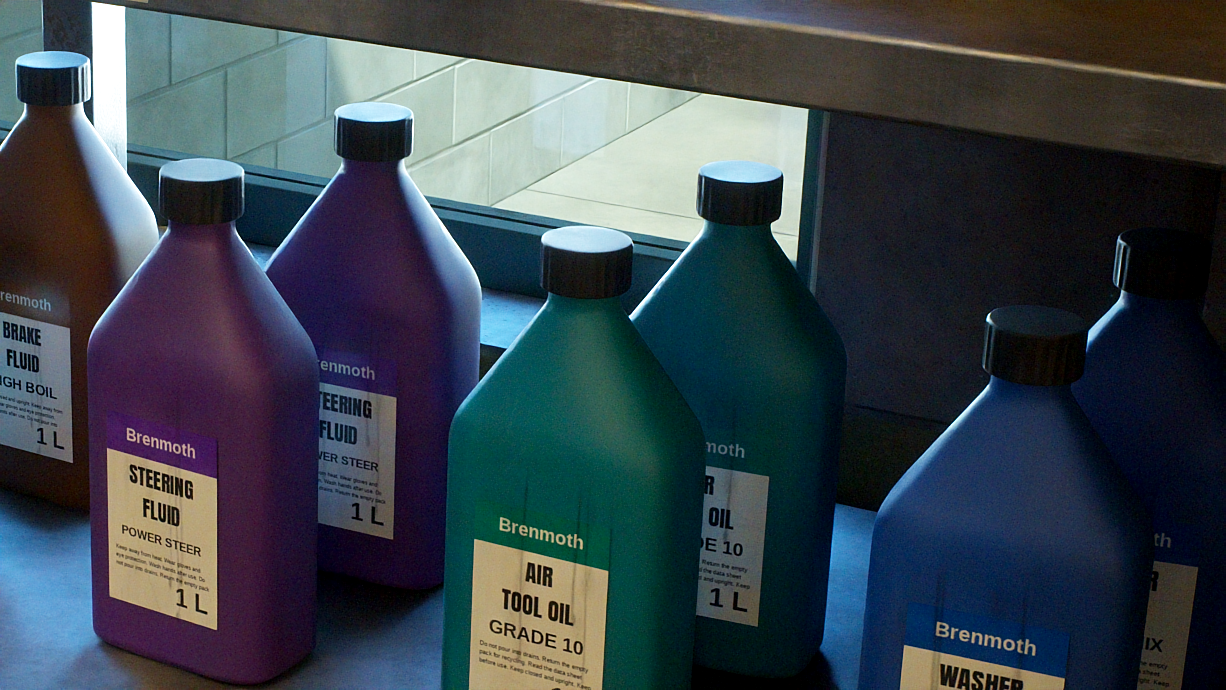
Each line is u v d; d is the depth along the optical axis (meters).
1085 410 1.154
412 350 1.319
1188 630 1.165
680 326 1.242
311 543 1.271
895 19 0.962
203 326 1.219
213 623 1.258
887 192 1.441
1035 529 1.044
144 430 1.247
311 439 1.251
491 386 1.155
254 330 1.217
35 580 1.375
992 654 1.065
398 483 1.346
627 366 1.131
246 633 1.254
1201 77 0.890
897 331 1.462
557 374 1.137
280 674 1.281
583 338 1.132
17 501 1.469
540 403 1.141
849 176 1.449
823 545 1.273
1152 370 1.143
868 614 1.092
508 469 1.153
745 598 1.267
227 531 1.239
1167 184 1.364
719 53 0.971
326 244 1.329
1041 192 1.398
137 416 1.248
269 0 1.060
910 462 1.483
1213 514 1.146
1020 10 0.978
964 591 1.063
